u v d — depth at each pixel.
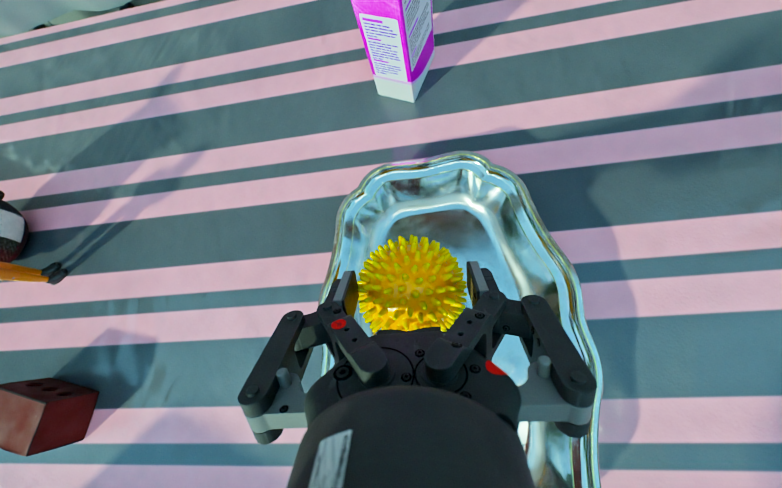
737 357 0.275
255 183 0.403
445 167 0.323
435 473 0.071
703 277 0.294
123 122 0.469
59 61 0.530
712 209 0.308
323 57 0.438
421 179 0.329
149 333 0.374
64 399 0.330
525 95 0.372
